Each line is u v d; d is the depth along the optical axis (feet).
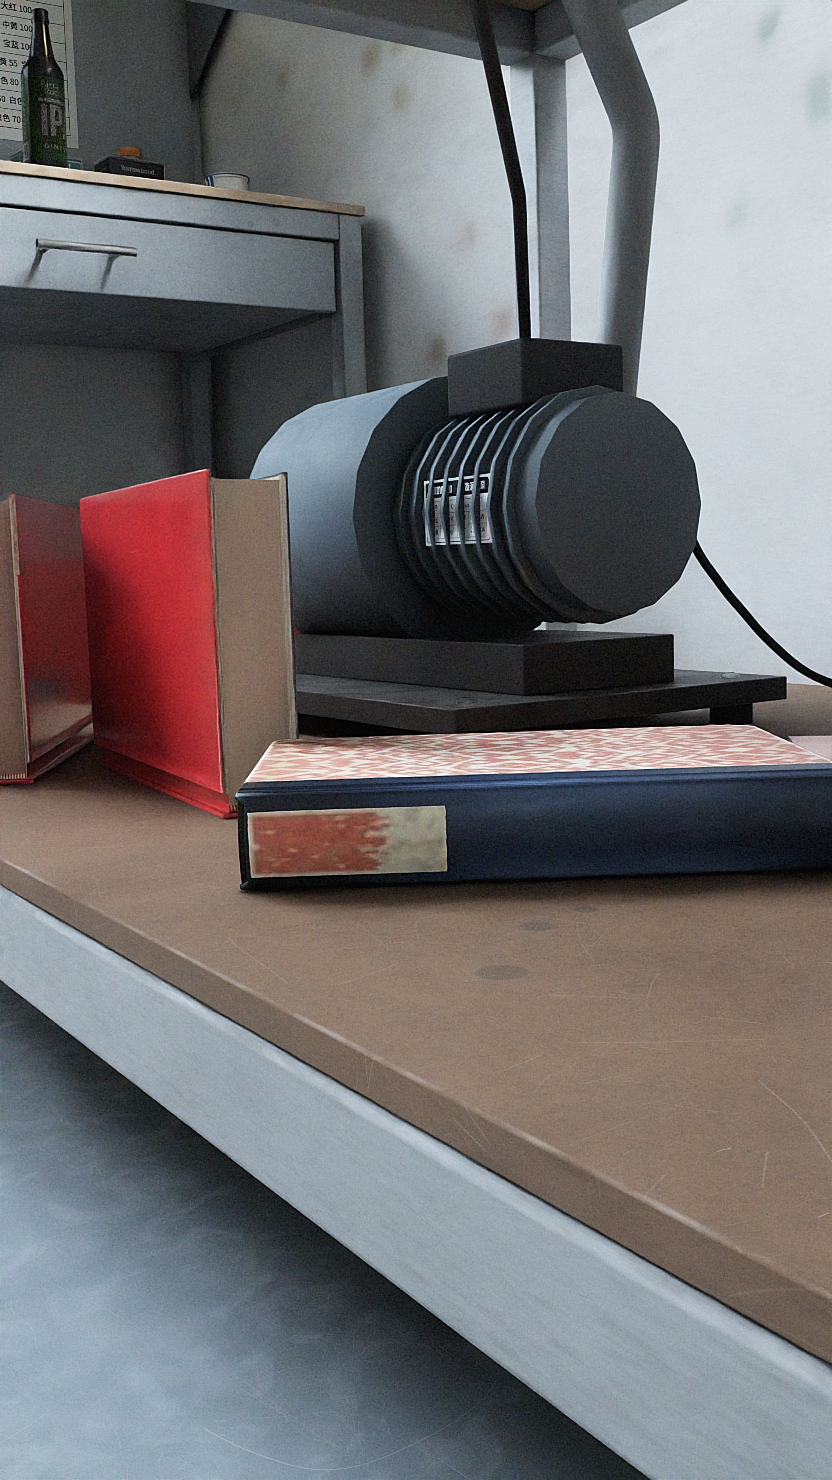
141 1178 2.034
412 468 2.915
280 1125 1.145
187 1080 1.305
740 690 2.850
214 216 6.567
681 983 1.165
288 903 1.489
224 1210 1.924
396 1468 1.356
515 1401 1.460
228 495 1.974
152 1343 1.593
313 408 3.390
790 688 3.671
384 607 2.981
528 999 1.136
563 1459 1.361
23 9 7.970
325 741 1.963
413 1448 1.387
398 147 6.864
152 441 8.683
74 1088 2.401
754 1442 0.710
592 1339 0.817
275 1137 1.156
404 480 2.909
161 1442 1.408
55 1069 2.496
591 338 5.813
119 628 2.411
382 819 1.522
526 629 3.195
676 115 5.284
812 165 4.774
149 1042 1.379
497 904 1.456
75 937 1.545
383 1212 1.014
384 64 6.897
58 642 2.675
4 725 2.404
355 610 3.093
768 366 5.028
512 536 2.617
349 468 2.946
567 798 1.529
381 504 2.954
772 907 1.405
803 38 4.750
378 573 2.965
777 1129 0.862
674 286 5.382
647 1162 0.821
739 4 4.971
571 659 2.725
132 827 1.965
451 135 6.490
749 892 1.471
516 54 4.274
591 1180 0.815
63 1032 2.699
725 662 5.349
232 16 8.177
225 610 1.989
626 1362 0.793
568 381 2.745
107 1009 1.473
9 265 6.078
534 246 4.366
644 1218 0.778
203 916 1.445
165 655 2.186
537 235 4.351
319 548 3.067
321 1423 1.433
